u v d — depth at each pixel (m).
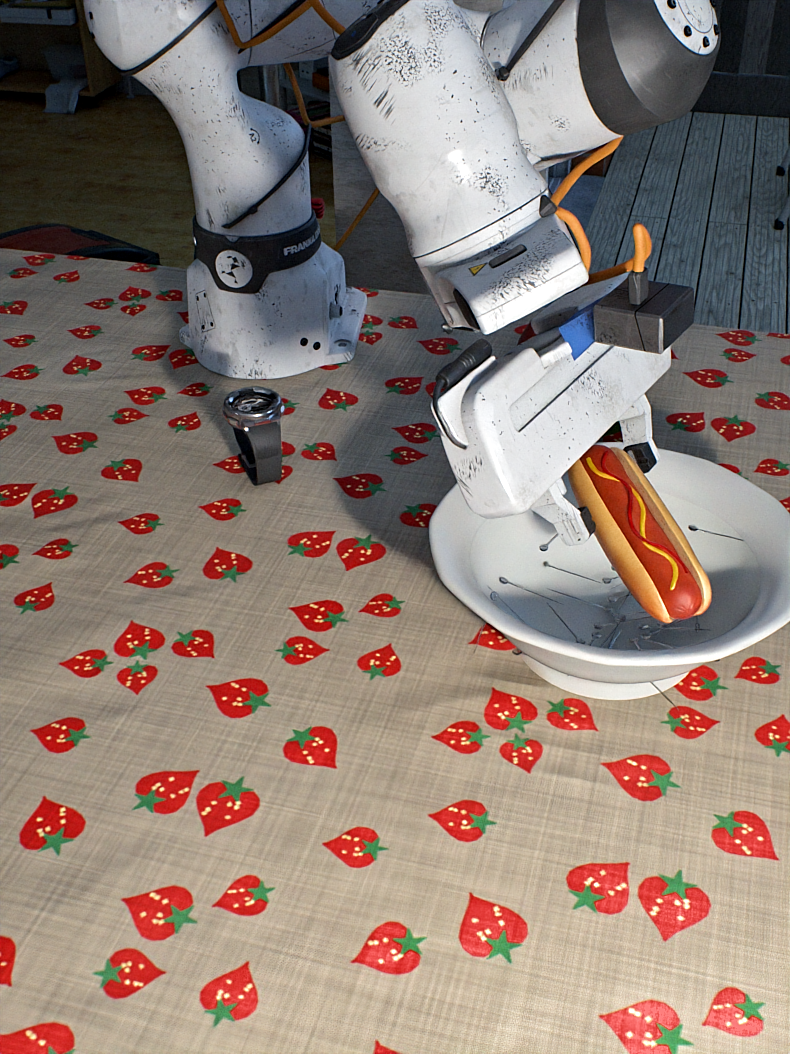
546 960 0.647
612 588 0.879
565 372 0.719
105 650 0.857
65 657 0.852
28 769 0.765
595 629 0.842
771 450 1.067
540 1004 0.626
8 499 1.017
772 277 3.541
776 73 4.730
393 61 0.642
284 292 1.153
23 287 1.370
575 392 0.719
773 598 0.766
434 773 0.758
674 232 3.833
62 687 0.827
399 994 0.632
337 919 0.670
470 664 0.841
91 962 0.649
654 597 0.680
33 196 4.164
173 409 1.138
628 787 0.747
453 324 0.707
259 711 0.805
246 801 0.741
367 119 0.661
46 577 0.928
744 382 1.169
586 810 0.732
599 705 0.806
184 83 1.027
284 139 1.083
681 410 1.126
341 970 0.644
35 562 0.944
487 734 0.785
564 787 0.747
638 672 0.754
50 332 1.275
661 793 0.743
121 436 1.099
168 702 0.813
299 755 0.772
